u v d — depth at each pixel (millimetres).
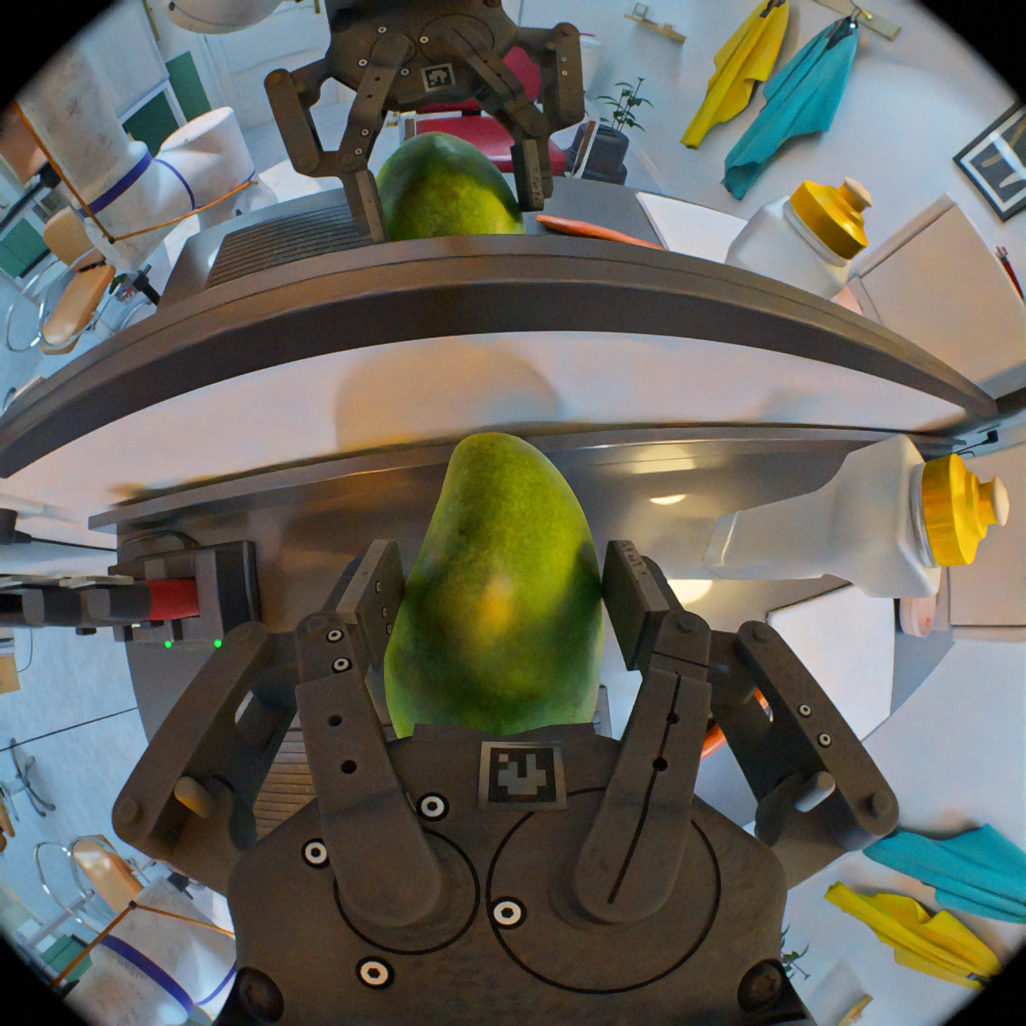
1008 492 210
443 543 119
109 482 182
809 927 751
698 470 335
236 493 226
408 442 275
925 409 284
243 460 232
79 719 764
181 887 290
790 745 51
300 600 270
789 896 1001
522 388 217
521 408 247
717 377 222
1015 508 198
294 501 275
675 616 80
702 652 69
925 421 339
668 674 59
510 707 92
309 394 173
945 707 567
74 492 168
